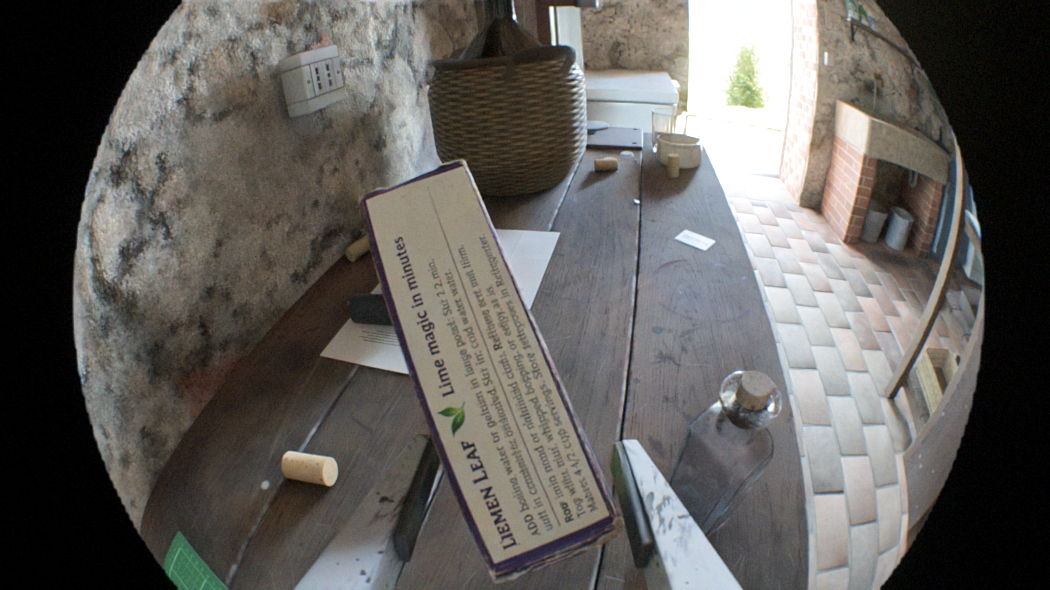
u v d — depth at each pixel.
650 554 0.062
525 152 0.644
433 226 0.086
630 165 0.825
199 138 0.335
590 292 0.483
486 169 0.665
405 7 0.668
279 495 0.284
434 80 0.642
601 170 0.799
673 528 0.062
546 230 0.614
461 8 0.889
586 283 0.498
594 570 0.236
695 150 0.763
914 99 1.670
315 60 0.426
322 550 0.248
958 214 0.700
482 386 0.077
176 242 0.332
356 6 0.535
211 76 0.323
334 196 0.587
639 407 0.345
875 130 1.615
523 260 0.546
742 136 4.027
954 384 0.699
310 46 0.469
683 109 2.432
